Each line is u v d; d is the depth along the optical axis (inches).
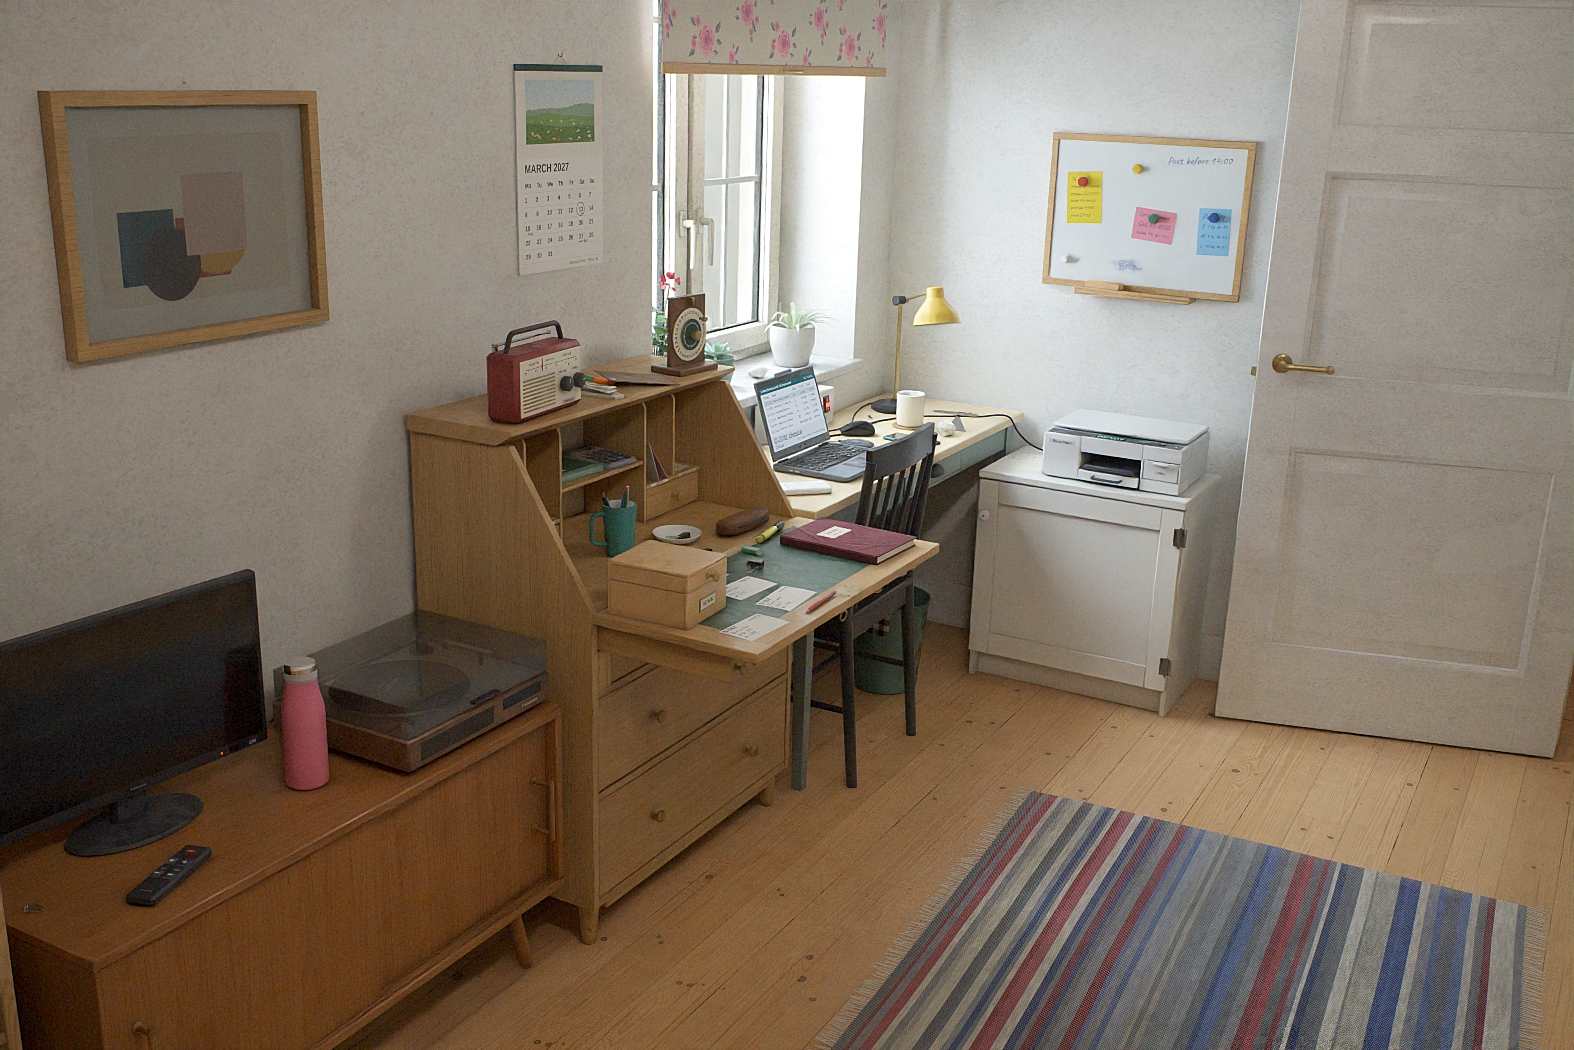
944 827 146.05
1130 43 170.57
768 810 148.25
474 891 112.48
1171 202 172.07
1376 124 152.01
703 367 137.97
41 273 90.82
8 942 86.02
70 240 90.84
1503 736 165.29
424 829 106.24
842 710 151.69
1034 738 166.06
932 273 188.90
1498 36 147.03
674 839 131.82
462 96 119.49
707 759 134.52
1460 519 160.30
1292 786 156.77
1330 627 166.79
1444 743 167.07
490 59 121.56
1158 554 167.33
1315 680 168.64
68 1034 85.28
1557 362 153.83
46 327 91.70
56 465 93.87
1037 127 178.02
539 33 126.16
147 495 100.09
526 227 128.54
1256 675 170.10
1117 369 180.38
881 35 175.00
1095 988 121.01
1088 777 157.32
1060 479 172.32
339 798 100.74
